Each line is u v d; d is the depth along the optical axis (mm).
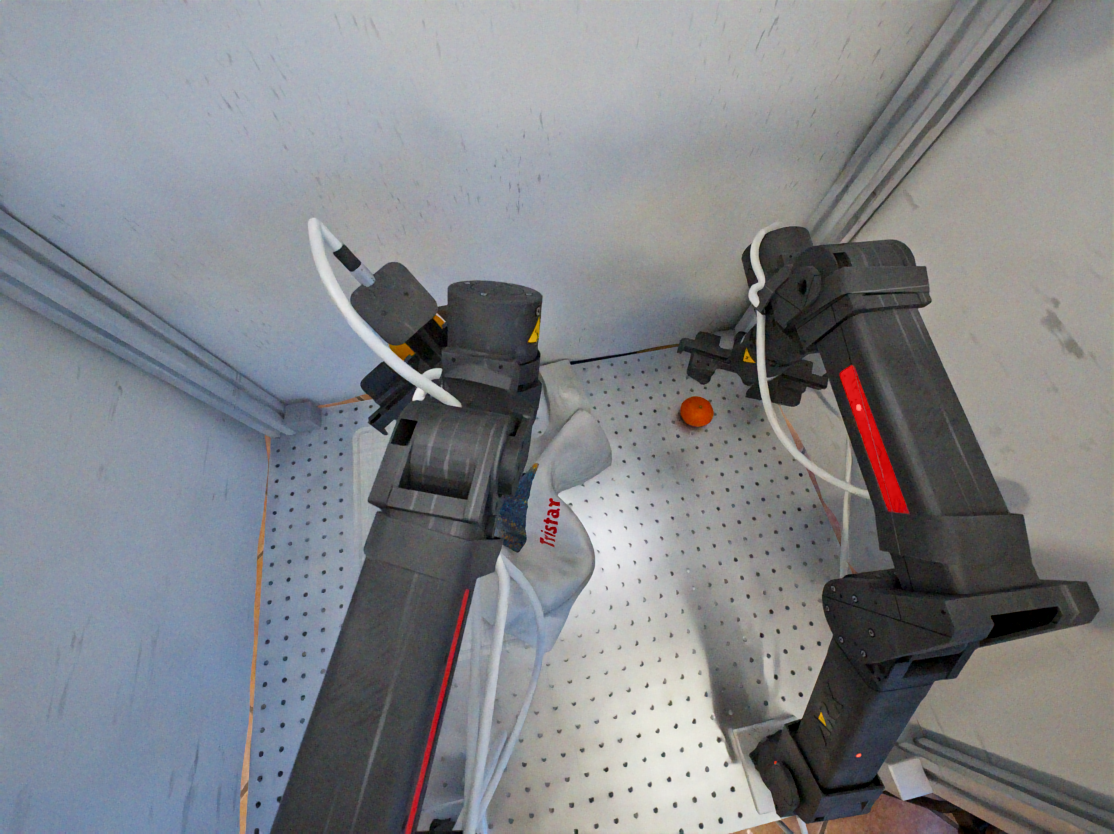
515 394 279
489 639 579
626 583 612
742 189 472
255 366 585
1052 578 381
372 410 713
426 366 346
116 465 430
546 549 584
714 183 456
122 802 381
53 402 382
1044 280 347
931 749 516
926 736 541
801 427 689
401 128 345
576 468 583
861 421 298
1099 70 296
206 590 519
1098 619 351
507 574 264
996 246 372
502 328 257
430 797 515
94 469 408
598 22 303
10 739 316
